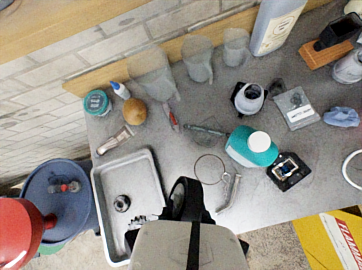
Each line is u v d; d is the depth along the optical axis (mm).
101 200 571
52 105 730
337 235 708
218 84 597
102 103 607
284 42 583
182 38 549
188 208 234
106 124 645
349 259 686
